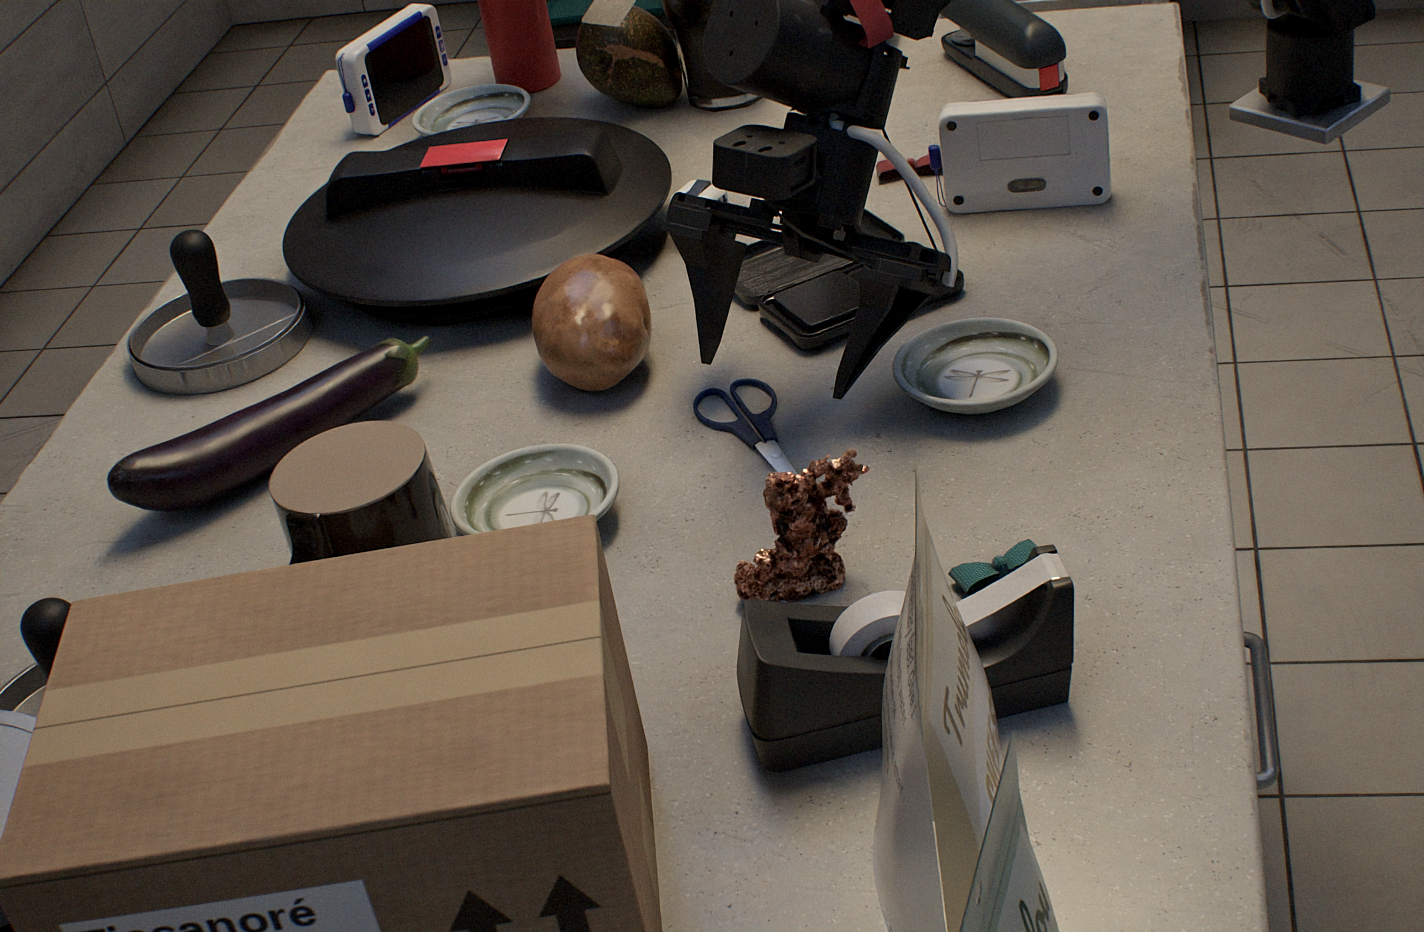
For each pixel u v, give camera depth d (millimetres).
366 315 1371
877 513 1090
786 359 1239
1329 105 1384
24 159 3474
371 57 1604
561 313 1215
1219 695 928
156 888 746
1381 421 2463
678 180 1474
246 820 746
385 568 870
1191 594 992
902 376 1160
